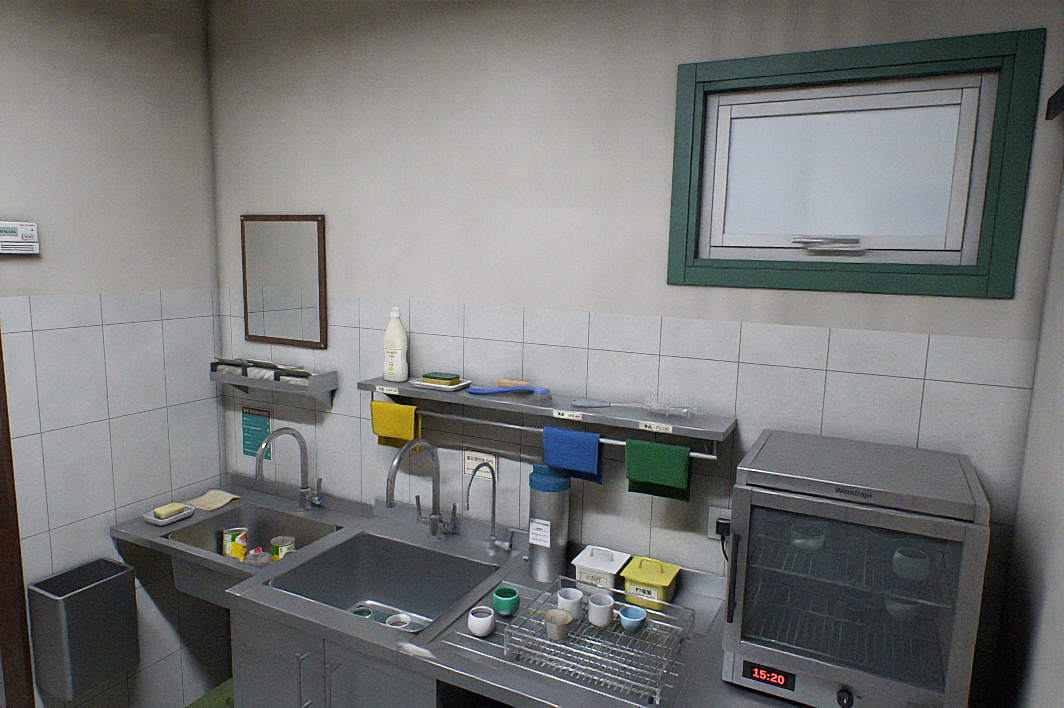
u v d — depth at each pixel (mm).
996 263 1426
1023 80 1369
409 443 1939
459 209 2004
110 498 2214
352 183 2171
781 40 1564
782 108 1599
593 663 1498
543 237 1894
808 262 1593
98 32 2055
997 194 1414
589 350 1873
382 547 2119
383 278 2161
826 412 1618
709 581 1786
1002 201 1408
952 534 1172
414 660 1500
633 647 1525
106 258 2135
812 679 1333
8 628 2037
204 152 2406
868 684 1264
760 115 1622
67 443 2080
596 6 1748
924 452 1482
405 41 2018
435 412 2133
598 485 1910
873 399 1569
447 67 1965
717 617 1689
